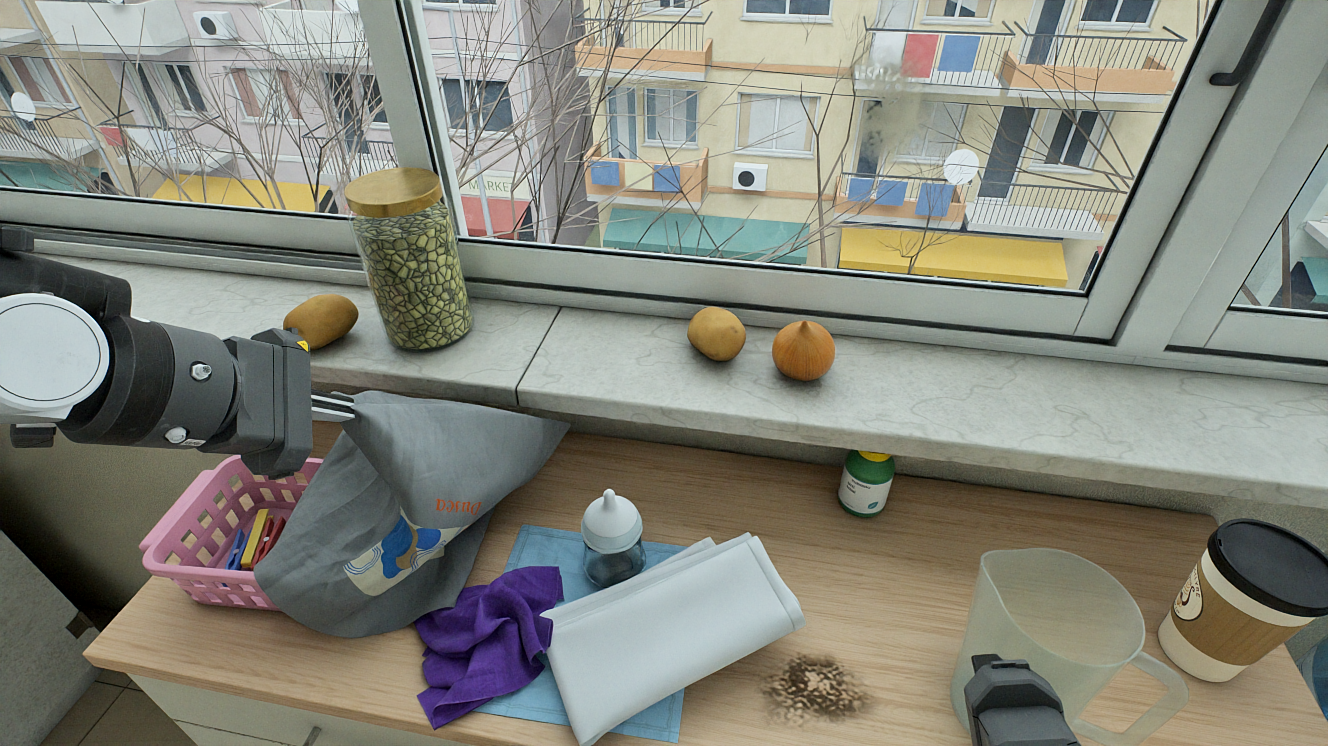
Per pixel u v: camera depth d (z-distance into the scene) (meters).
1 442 1.235
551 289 0.903
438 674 0.651
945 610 0.710
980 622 0.699
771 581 0.652
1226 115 0.626
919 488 0.841
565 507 0.821
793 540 0.781
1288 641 0.920
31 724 1.307
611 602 0.677
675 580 0.668
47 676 1.327
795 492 0.837
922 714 0.627
